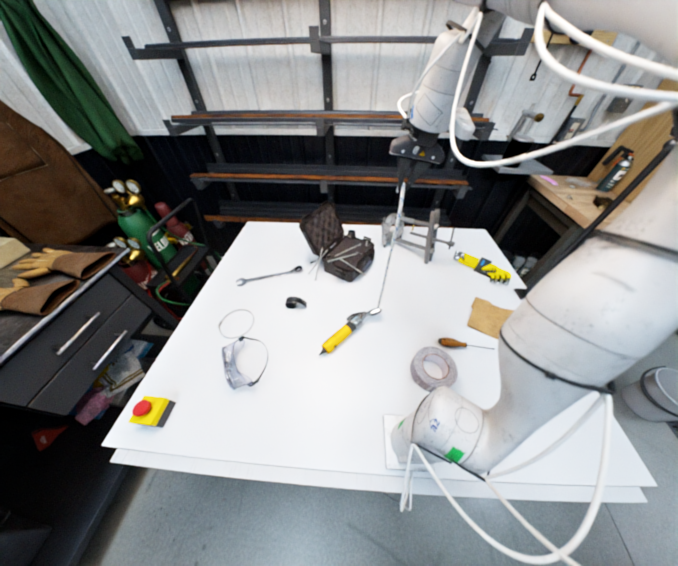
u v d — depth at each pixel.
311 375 0.663
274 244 1.125
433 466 0.496
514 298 0.866
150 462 0.519
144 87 1.196
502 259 1.033
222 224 1.483
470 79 1.053
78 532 0.759
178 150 1.433
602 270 0.159
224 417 0.585
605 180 1.129
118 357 1.187
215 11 0.956
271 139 1.352
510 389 0.222
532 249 1.784
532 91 1.057
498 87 1.055
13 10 0.818
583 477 0.486
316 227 0.909
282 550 0.867
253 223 1.269
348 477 0.501
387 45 0.994
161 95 1.220
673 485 0.962
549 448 0.203
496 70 1.017
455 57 0.279
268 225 1.253
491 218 1.613
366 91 1.132
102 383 1.108
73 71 1.002
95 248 0.825
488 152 1.288
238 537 0.892
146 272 1.280
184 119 1.100
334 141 1.313
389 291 0.896
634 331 0.143
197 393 0.628
